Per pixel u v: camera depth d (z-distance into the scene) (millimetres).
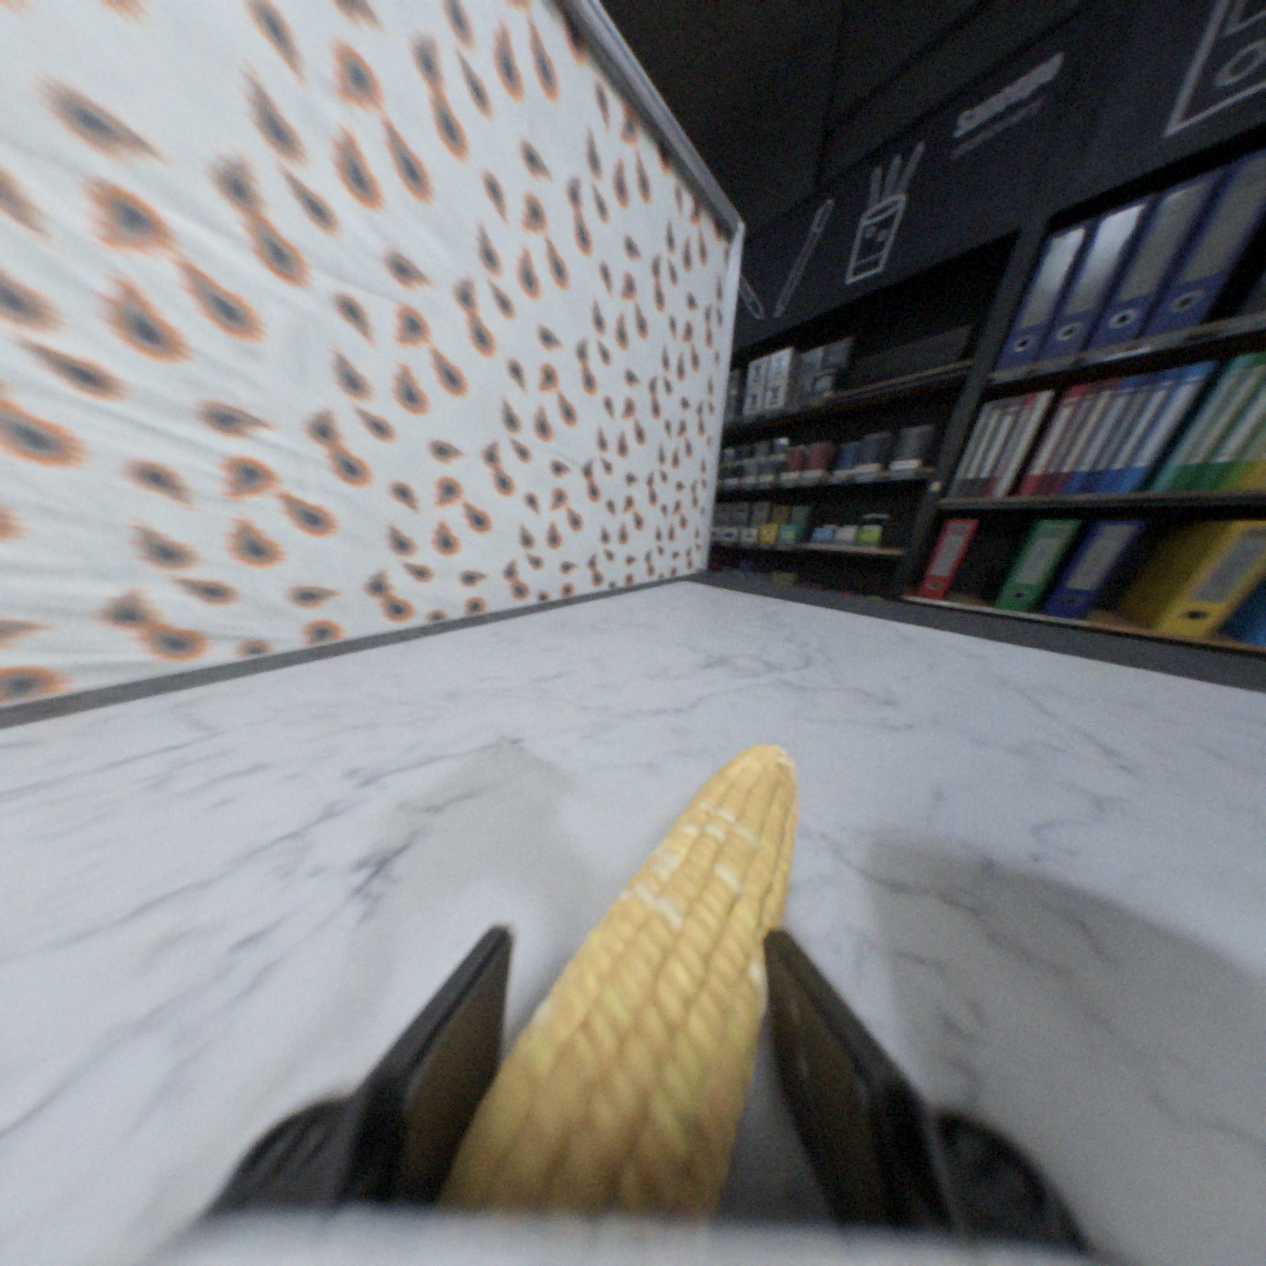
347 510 328
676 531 749
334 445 308
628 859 128
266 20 223
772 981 70
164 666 273
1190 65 642
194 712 220
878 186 995
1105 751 193
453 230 324
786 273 1229
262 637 311
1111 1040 84
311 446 297
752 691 257
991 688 267
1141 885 121
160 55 202
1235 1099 76
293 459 291
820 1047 52
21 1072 77
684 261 540
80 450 221
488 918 108
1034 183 799
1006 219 843
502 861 127
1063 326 827
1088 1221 62
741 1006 67
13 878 118
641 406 565
